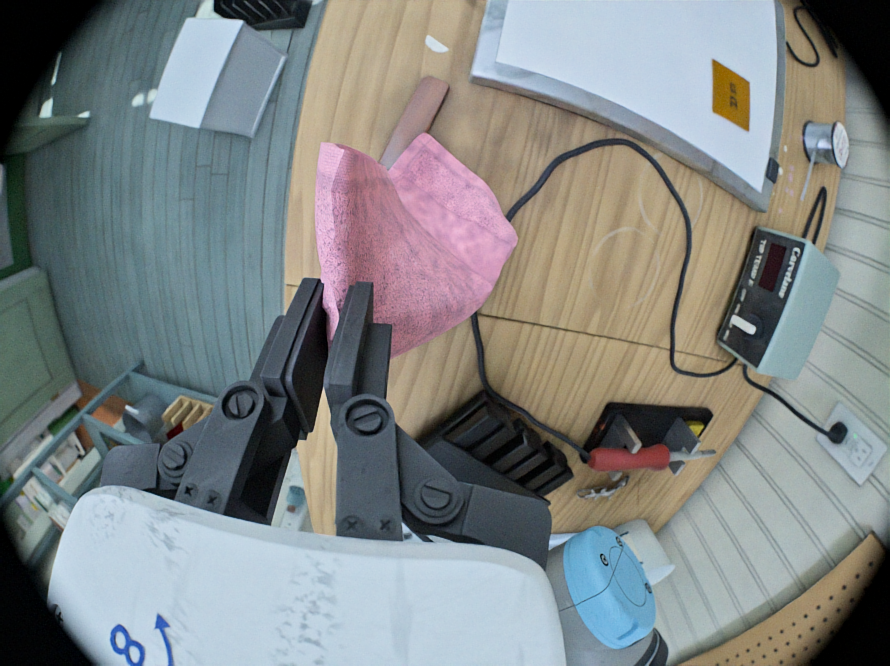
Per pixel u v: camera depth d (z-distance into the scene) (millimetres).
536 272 267
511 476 318
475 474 305
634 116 190
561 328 295
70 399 1199
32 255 836
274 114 842
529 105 205
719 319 297
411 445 68
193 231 988
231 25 455
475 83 195
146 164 826
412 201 222
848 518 156
